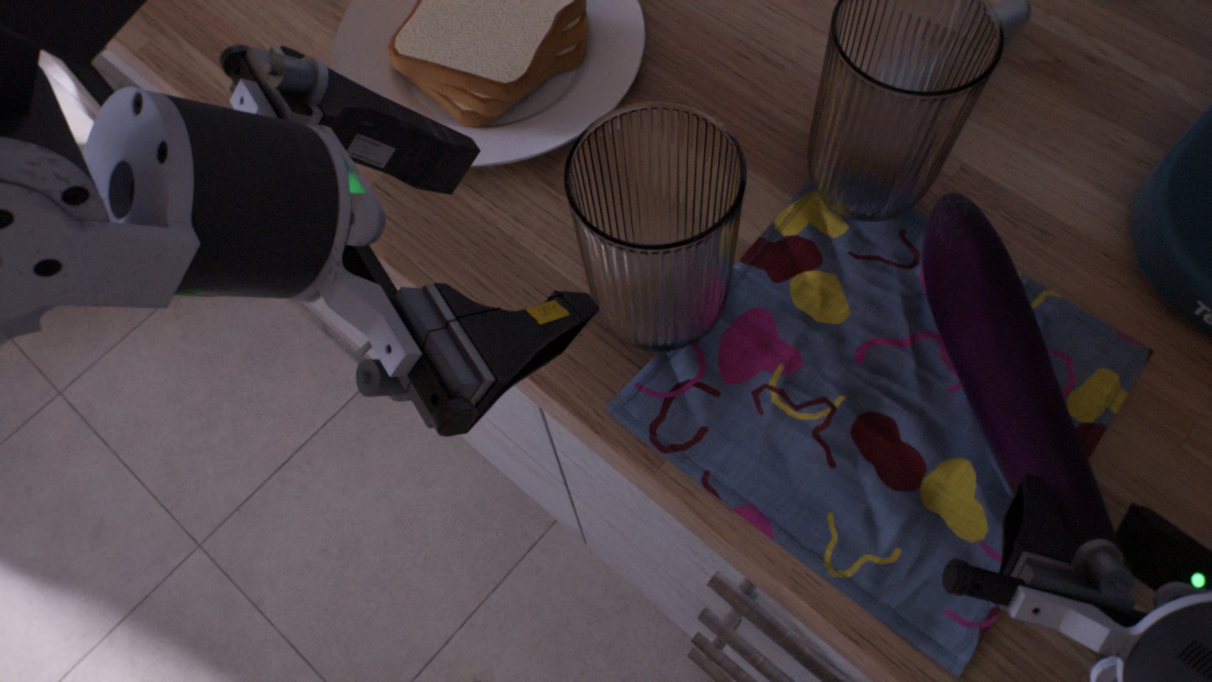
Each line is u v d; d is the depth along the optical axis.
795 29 0.577
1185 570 0.369
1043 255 0.496
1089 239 0.499
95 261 0.211
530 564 1.337
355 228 0.267
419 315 0.266
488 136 0.532
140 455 1.443
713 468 0.450
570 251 0.511
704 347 0.480
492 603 1.315
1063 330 0.474
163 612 1.331
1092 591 0.316
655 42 0.577
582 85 0.547
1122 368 0.463
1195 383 0.459
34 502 1.416
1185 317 0.464
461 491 1.392
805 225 0.510
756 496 0.443
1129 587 0.310
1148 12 0.570
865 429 0.455
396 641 1.297
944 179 0.521
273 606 1.328
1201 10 0.569
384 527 1.373
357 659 1.289
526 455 0.968
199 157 0.230
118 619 1.329
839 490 0.442
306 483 1.409
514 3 0.534
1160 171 0.472
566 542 1.349
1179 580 0.371
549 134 0.527
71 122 1.761
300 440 1.442
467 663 1.280
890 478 0.444
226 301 1.563
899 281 0.492
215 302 1.563
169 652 1.305
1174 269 0.455
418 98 0.560
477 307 0.285
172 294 0.234
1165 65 0.550
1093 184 0.515
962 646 0.408
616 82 0.541
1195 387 0.458
